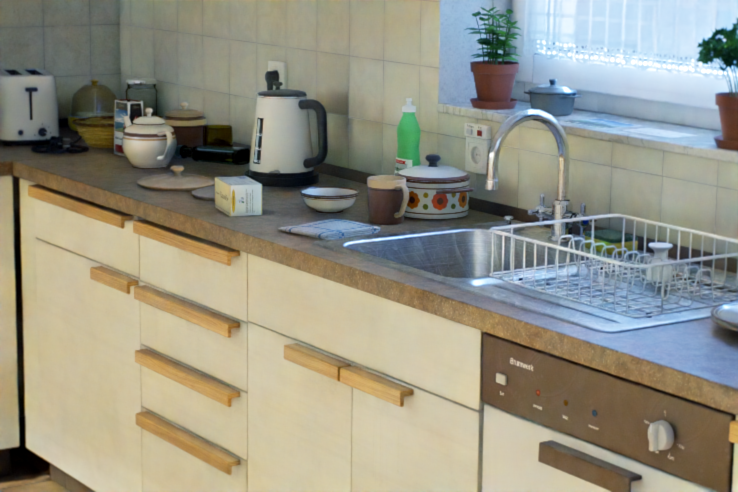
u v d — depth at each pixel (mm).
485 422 3083
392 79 4254
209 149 4646
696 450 2642
